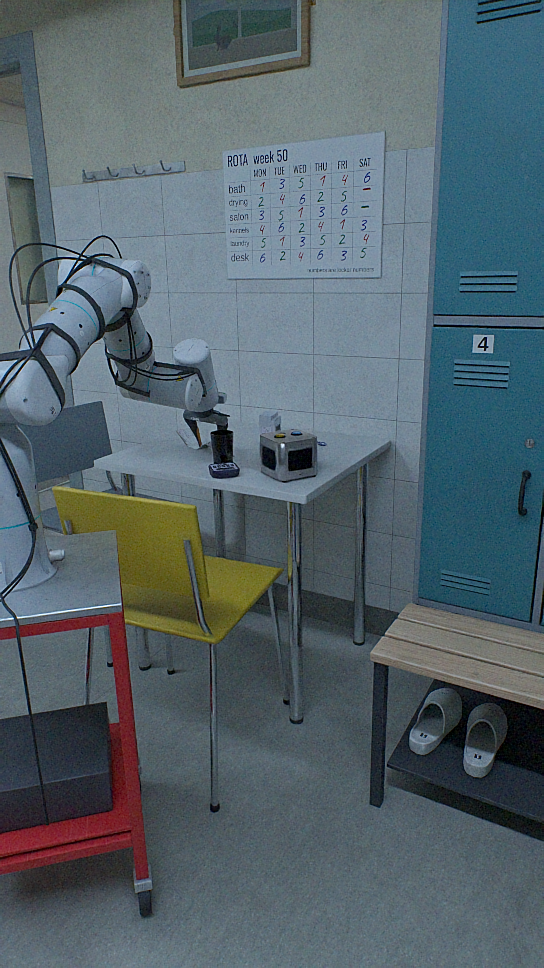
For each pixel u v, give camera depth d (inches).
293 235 84.66
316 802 65.75
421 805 65.12
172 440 87.15
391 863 58.90
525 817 63.45
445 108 55.33
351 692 82.52
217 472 70.55
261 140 83.55
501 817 63.51
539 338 56.62
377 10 72.85
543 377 57.32
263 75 81.14
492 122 53.91
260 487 67.91
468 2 52.44
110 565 52.25
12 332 145.76
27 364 43.53
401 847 60.49
